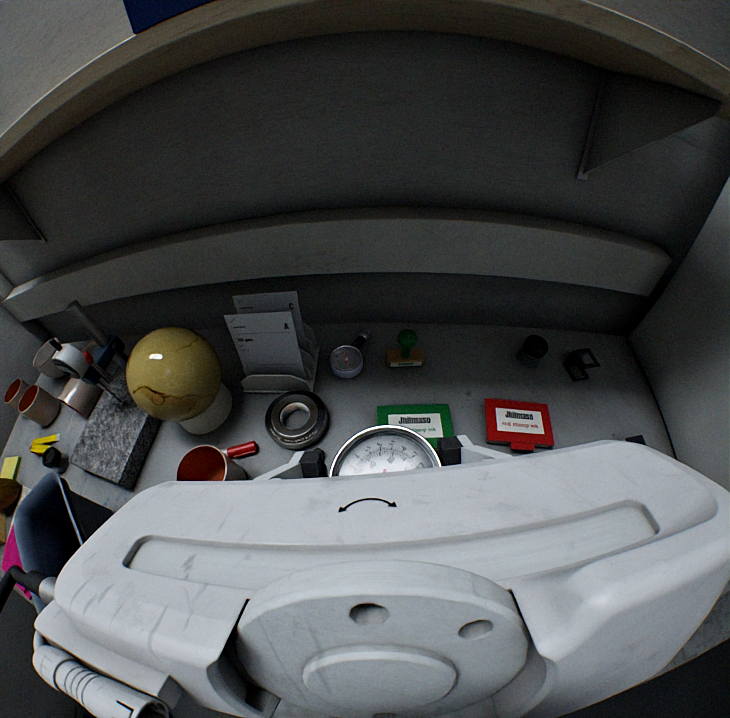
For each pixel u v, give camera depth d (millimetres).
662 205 276
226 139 335
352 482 97
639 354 448
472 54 204
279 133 330
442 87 252
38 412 512
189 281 521
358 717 52
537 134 273
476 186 366
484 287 528
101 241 482
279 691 52
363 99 282
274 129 325
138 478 459
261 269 492
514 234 377
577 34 77
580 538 53
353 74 254
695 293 280
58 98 113
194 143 337
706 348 270
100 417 490
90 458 443
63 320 702
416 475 94
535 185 340
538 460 86
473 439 431
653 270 346
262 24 122
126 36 170
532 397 453
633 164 248
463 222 378
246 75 255
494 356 507
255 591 56
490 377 484
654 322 396
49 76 179
